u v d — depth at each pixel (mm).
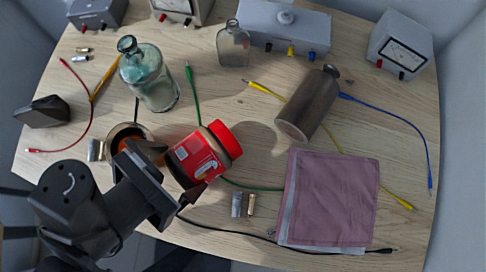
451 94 505
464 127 439
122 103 496
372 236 430
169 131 482
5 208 905
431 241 464
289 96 498
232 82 505
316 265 421
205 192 455
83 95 502
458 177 432
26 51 904
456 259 354
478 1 342
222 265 1185
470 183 385
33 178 455
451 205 432
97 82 509
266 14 477
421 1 446
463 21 425
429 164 464
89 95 498
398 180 457
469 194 380
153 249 1211
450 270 358
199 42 528
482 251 287
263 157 470
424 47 411
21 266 998
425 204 443
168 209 284
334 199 445
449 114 507
